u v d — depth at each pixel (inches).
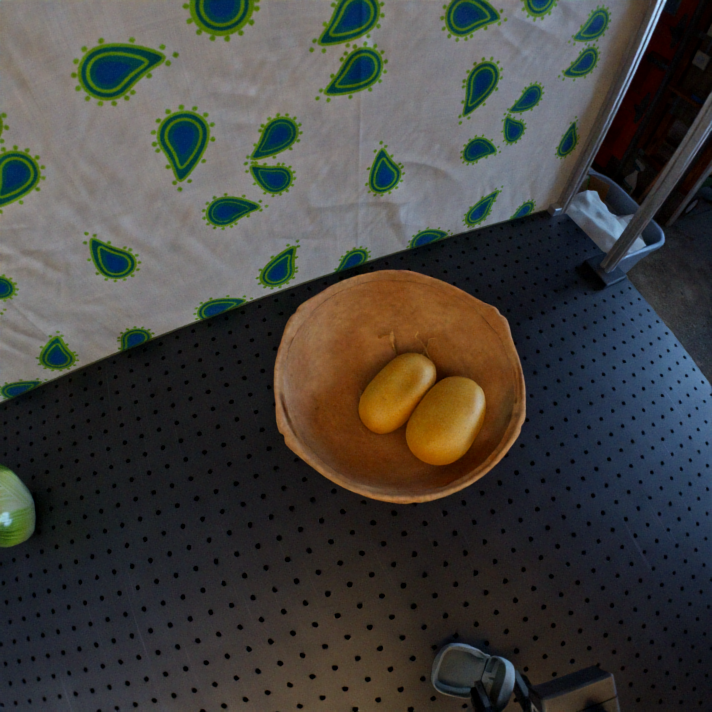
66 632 11.98
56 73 8.00
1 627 11.45
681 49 53.22
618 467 16.60
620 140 81.24
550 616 13.27
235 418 17.76
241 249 17.65
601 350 20.04
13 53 6.82
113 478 15.85
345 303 16.68
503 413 14.22
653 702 10.68
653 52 60.19
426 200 20.27
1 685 9.98
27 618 11.95
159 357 19.22
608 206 60.64
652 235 54.04
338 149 15.30
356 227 19.84
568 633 12.83
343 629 13.20
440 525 15.43
